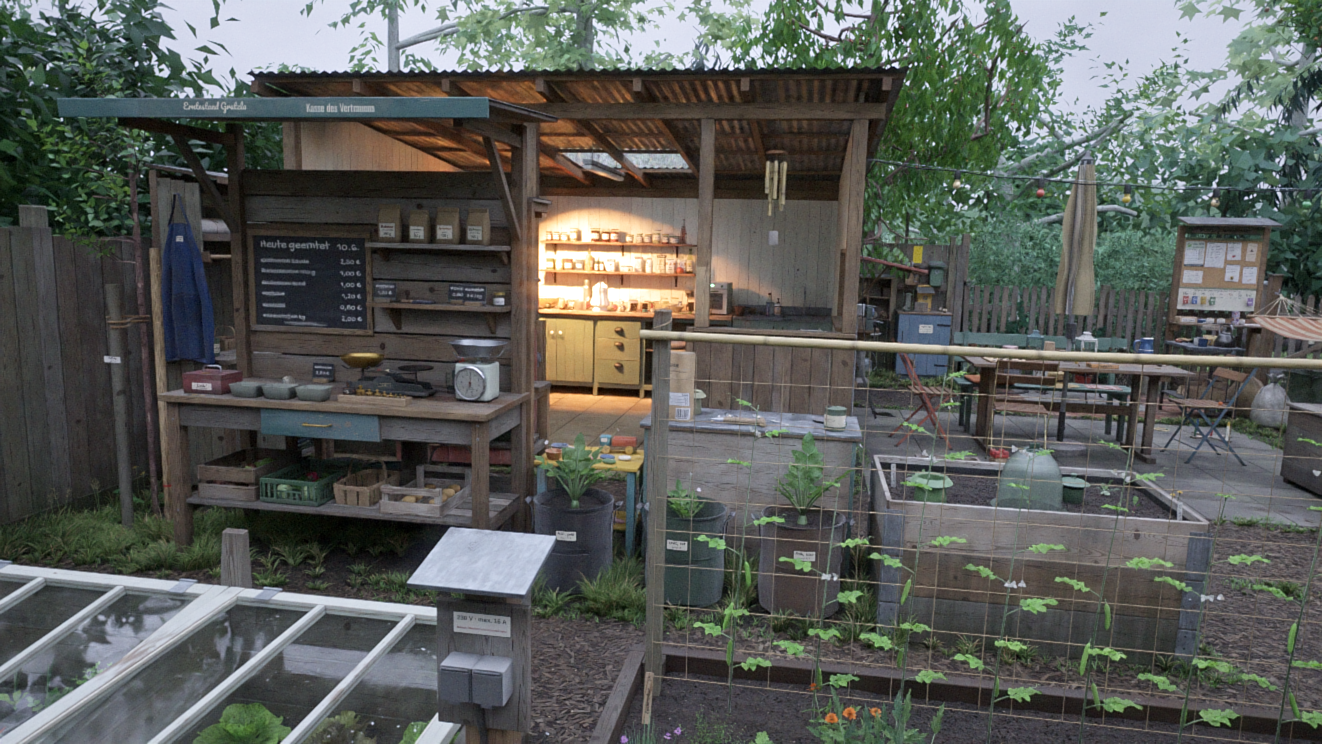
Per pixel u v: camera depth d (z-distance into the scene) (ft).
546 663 10.692
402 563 13.864
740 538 13.516
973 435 24.316
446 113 10.623
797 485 12.356
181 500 13.310
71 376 14.929
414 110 10.685
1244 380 21.652
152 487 14.995
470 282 14.146
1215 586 13.789
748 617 12.196
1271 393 27.046
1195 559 10.754
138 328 16.370
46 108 15.581
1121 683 10.562
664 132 21.191
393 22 75.547
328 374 14.461
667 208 30.138
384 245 13.526
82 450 15.238
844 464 13.069
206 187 13.585
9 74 15.269
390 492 12.836
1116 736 6.997
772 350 18.632
